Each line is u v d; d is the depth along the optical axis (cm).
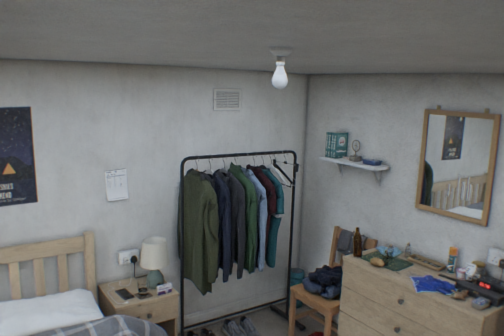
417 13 81.9
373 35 116.1
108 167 293.3
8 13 92.9
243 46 159.3
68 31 124.6
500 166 246.0
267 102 356.4
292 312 335.2
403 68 246.9
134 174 304.4
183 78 312.2
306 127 382.7
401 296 258.8
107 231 300.6
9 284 269.9
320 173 372.8
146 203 313.2
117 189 299.4
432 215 286.3
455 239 273.5
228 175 305.6
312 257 389.8
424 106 284.7
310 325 364.0
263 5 81.3
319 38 127.9
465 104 260.8
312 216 385.6
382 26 100.1
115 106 288.8
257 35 126.3
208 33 124.9
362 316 286.1
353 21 95.2
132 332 231.9
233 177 302.4
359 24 98.9
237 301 374.6
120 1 80.1
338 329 305.9
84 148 282.3
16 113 255.8
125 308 274.2
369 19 91.6
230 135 342.4
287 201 386.7
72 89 271.7
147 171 309.4
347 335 298.9
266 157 365.5
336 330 321.5
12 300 259.2
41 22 106.8
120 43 157.9
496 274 252.4
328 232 370.3
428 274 268.6
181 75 311.0
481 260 259.8
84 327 227.9
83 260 294.5
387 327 269.2
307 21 98.0
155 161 311.5
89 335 223.9
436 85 275.9
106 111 286.0
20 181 263.7
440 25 93.9
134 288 298.9
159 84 303.1
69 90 270.8
